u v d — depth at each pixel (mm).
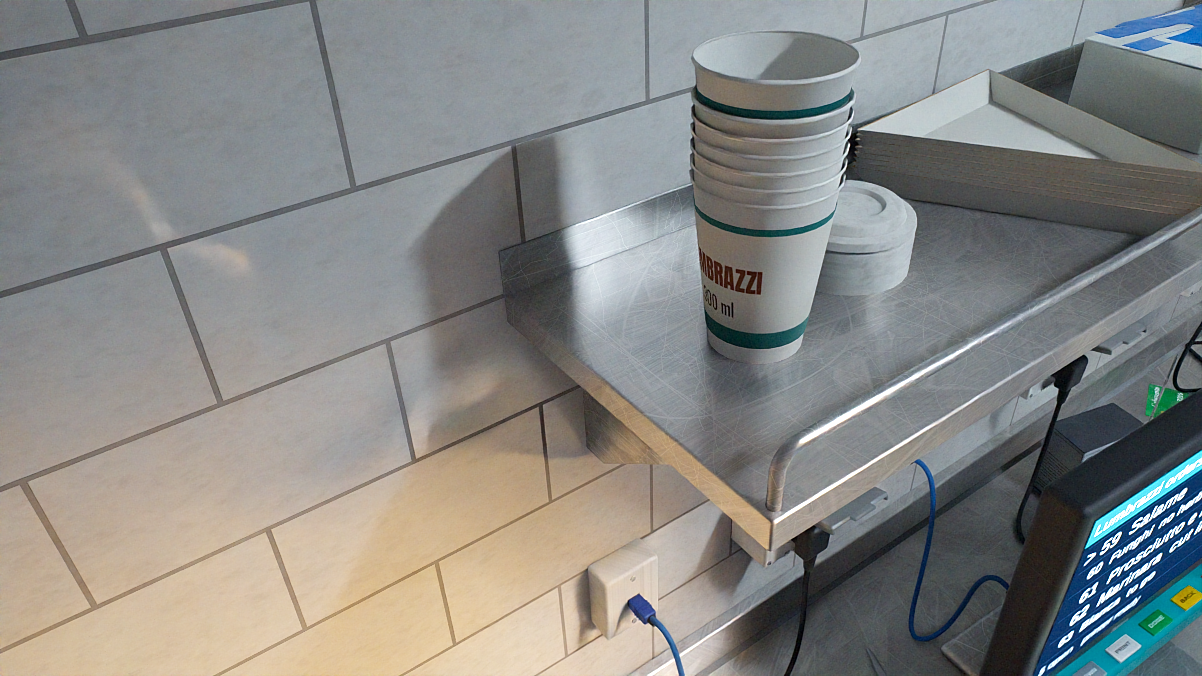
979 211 664
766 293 485
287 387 533
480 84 514
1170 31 781
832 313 561
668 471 803
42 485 474
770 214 452
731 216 461
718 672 994
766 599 1002
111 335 458
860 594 1073
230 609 586
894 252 565
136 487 506
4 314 424
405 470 618
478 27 497
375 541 633
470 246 562
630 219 628
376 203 511
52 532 489
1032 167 628
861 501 801
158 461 506
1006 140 690
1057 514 700
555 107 551
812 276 491
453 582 703
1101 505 686
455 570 697
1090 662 865
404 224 528
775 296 487
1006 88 746
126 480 500
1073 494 693
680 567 892
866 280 571
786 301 491
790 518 425
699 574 921
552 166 571
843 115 437
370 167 498
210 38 420
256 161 460
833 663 997
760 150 433
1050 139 687
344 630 657
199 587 563
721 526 902
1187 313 1422
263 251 485
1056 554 714
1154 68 735
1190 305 1433
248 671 620
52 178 409
